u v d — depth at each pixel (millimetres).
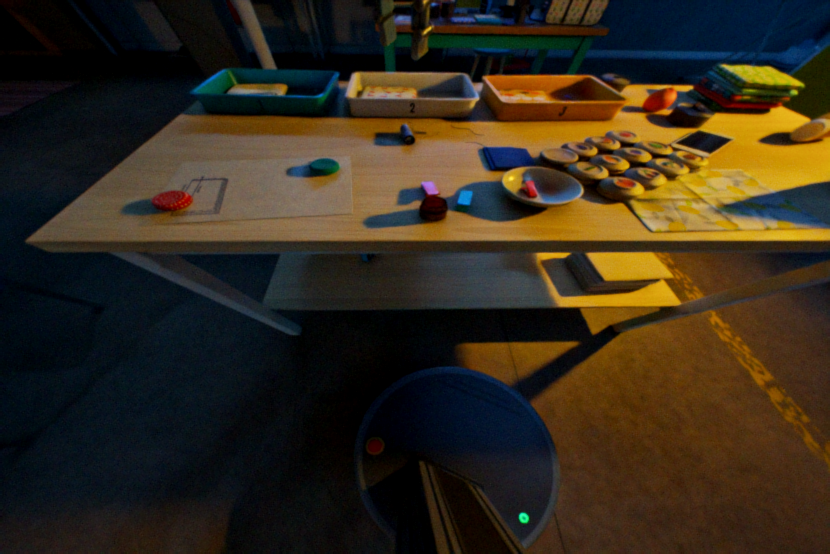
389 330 1069
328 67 3182
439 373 730
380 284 880
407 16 1468
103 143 1964
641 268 816
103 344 1013
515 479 588
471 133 528
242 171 429
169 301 1136
